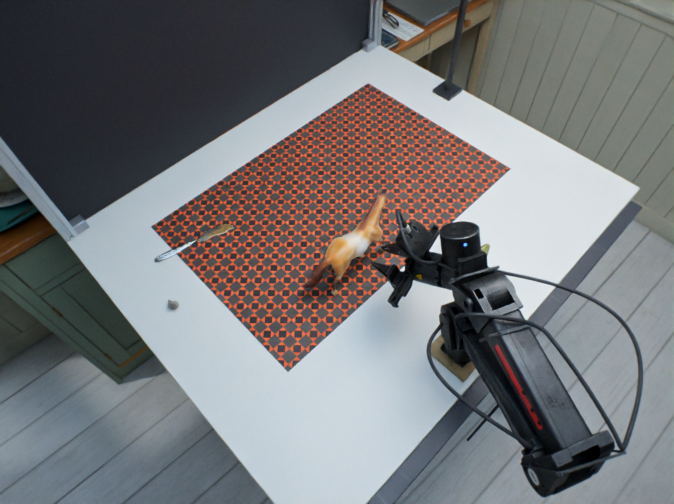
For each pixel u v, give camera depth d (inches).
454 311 31.94
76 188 41.24
